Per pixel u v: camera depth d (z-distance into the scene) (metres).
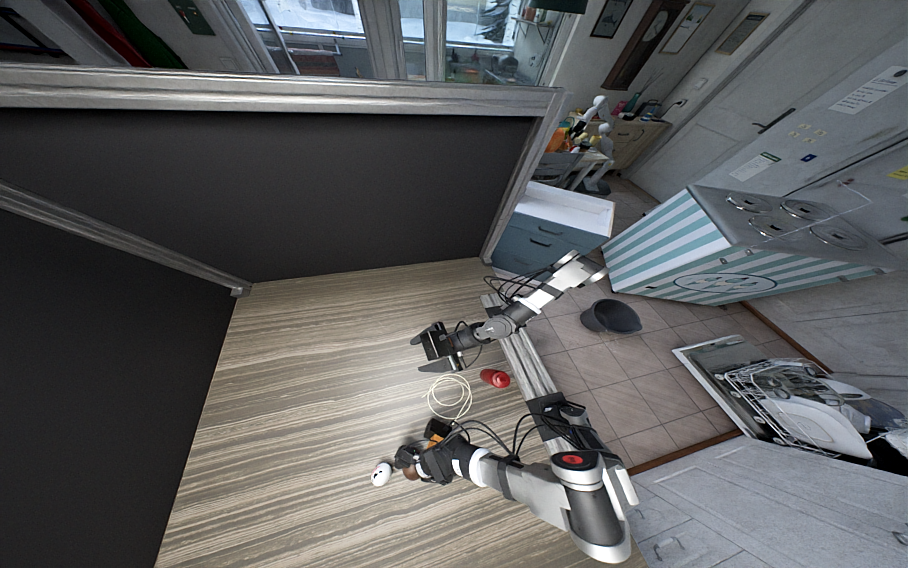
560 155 1.352
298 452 0.537
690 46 1.997
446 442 0.396
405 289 0.847
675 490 0.881
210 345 0.632
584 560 0.470
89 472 0.375
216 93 0.281
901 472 1.022
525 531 0.488
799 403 1.011
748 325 1.746
